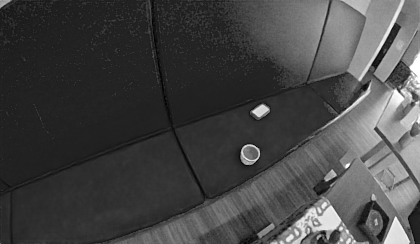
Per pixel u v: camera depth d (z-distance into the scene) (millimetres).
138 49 591
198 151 890
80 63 476
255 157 871
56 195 562
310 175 1621
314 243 302
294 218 443
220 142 944
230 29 747
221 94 1010
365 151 1922
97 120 665
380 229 332
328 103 1356
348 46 1538
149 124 865
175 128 997
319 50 1268
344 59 1686
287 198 1440
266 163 887
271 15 798
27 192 493
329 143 1948
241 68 953
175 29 620
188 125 998
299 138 1027
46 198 529
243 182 826
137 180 734
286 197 1446
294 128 1078
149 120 849
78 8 351
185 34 658
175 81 789
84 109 593
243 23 757
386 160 867
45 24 299
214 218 1270
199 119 1057
